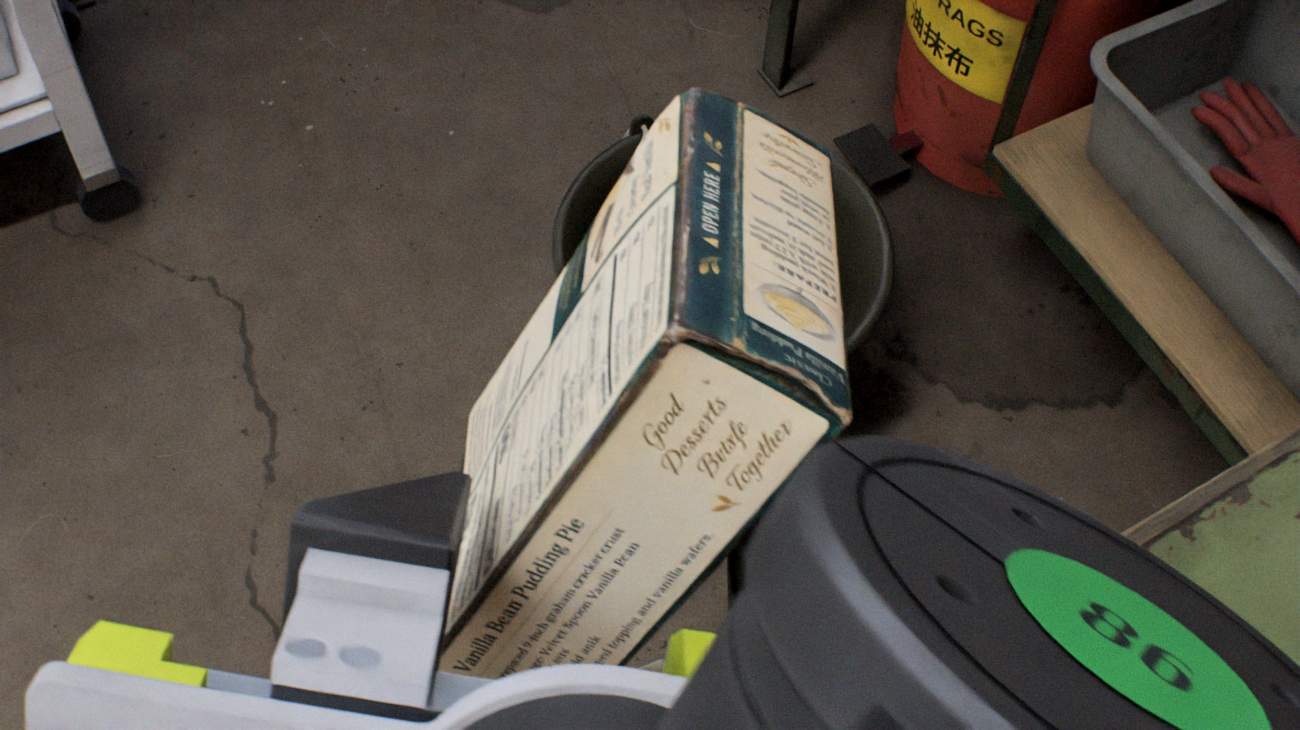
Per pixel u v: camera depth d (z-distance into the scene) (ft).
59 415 4.992
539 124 5.765
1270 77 4.800
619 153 4.696
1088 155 4.637
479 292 5.323
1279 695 0.369
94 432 4.961
